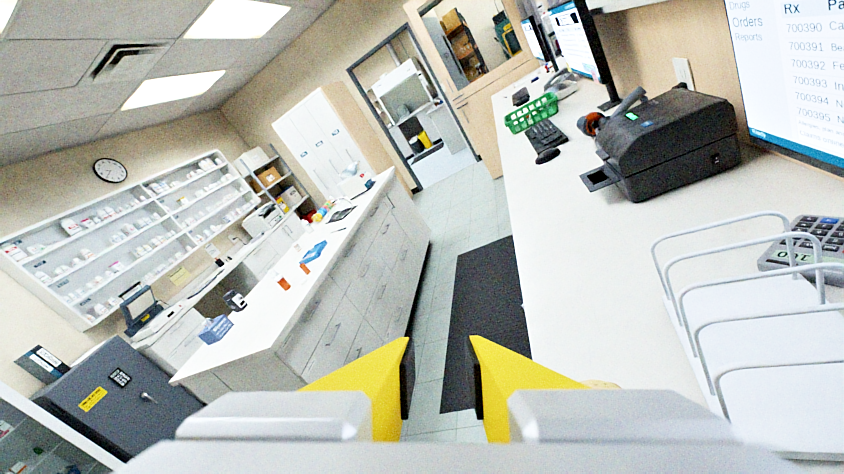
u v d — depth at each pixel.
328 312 1.747
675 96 0.806
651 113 0.803
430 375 1.991
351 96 4.844
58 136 3.094
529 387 0.061
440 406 1.767
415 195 5.354
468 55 7.445
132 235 3.416
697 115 0.703
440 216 4.005
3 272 2.715
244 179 5.264
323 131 4.401
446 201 4.320
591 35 1.132
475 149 4.883
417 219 3.309
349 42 4.500
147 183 3.946
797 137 0.440
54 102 2.588
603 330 0.597
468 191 4.174
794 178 0.636
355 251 2.174
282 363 1.428
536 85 2.655
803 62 0.383
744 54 0.466
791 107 0.428
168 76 3.335
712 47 0.753
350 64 4.638
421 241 3.180
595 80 1.256
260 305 1.898
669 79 1.010
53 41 2.021
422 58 4.524
